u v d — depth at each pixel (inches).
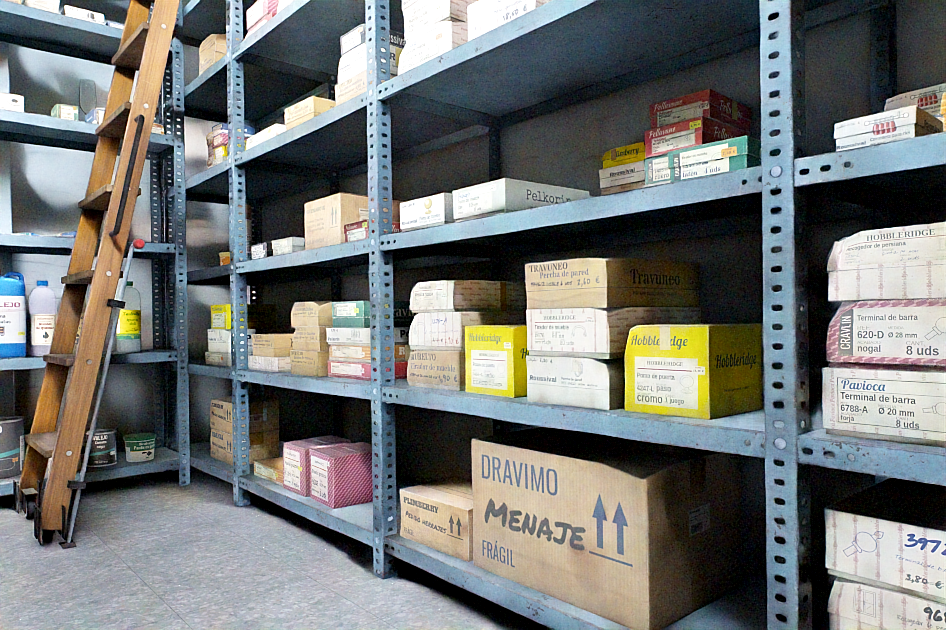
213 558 68.15
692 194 37.88
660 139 48.63
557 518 47.45
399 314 70.70
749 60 51.34
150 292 119.42
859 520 32.89
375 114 61.88
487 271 73.93
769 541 34.73
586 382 45.06
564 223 44.99
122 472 93.97
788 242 33.80
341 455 72.06
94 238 89.20
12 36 95.66
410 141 81.16
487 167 73.71
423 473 83.19
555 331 47.12
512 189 50.62
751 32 50.89
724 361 40.29
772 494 34.58
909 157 29.86
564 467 46.84
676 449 49.01
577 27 49.97
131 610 56.05
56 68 110.23
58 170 110.32
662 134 48.48
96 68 114.06
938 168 36.12
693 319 49.93
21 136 96.28
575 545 46.23
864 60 45.34
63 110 90.51
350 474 72.45
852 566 33.18
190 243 123.98
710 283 54.00
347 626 52.55
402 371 69.52
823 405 33.89
